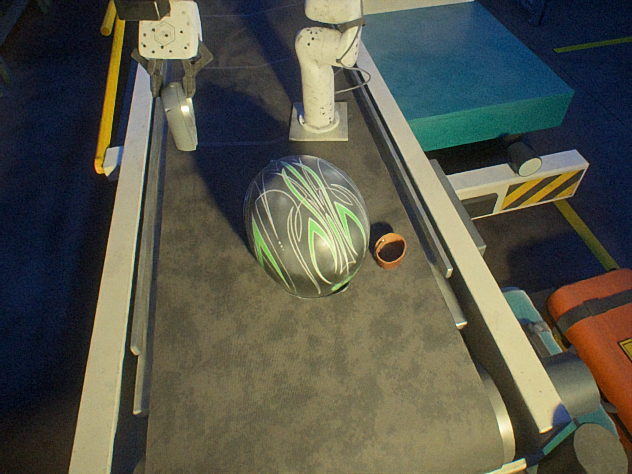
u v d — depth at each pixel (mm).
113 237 1001
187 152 1281
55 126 2803
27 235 2186
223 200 1147
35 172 2505
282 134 1338
